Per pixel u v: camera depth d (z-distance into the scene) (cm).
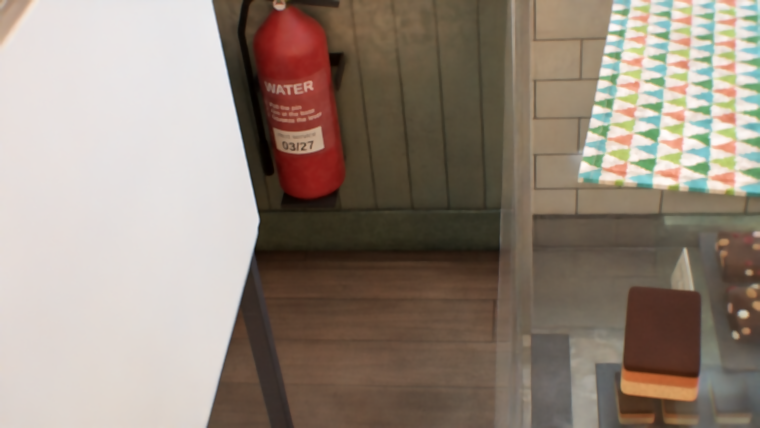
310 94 222.6
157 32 116.1
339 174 240.2
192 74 128.7
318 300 258.4
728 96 84.7
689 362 60.5
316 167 234.4
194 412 126.9
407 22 227.8
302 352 245.3
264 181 261.5
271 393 181.1
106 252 100.3
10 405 80.5
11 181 81.4
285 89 220.9
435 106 241.1
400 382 235.1
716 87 85.9
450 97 239.1
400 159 252.1
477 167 251.1
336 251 272.0
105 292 99.8
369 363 240.5
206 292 132.9
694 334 62.2
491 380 232.9
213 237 136.5
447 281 259.1
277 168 239.7
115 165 103.0
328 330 250.0
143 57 111.4
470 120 242.5
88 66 96.8
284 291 262.2
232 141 146.7
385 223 264.1
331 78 227.5
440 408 228.1
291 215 265.9
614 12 97.0
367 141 250.0
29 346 83.9
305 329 251.1
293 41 215.7
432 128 245.2
